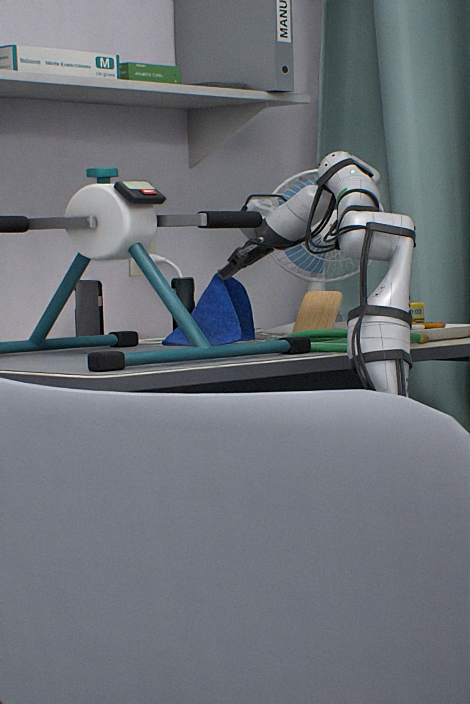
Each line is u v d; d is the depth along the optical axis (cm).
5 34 293.4
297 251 307.5
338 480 82.3
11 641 104.8
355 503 82.2
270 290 347.4
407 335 242.7
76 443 92.1
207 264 333.3
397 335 240.9
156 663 94.0
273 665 88.4
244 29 309.9
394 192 334.5
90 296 297.9
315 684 87.3
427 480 80.2
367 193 261.9
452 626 82.1
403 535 81.4
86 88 279.9
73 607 97.6
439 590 81.7
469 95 338.3
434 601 82.0
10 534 100.2
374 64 358.1
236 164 337.7
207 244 332.9
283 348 259.7
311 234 280.7
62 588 97.8
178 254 327.2
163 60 321.4
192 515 88.1
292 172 350.3
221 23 313.7
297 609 86.2
